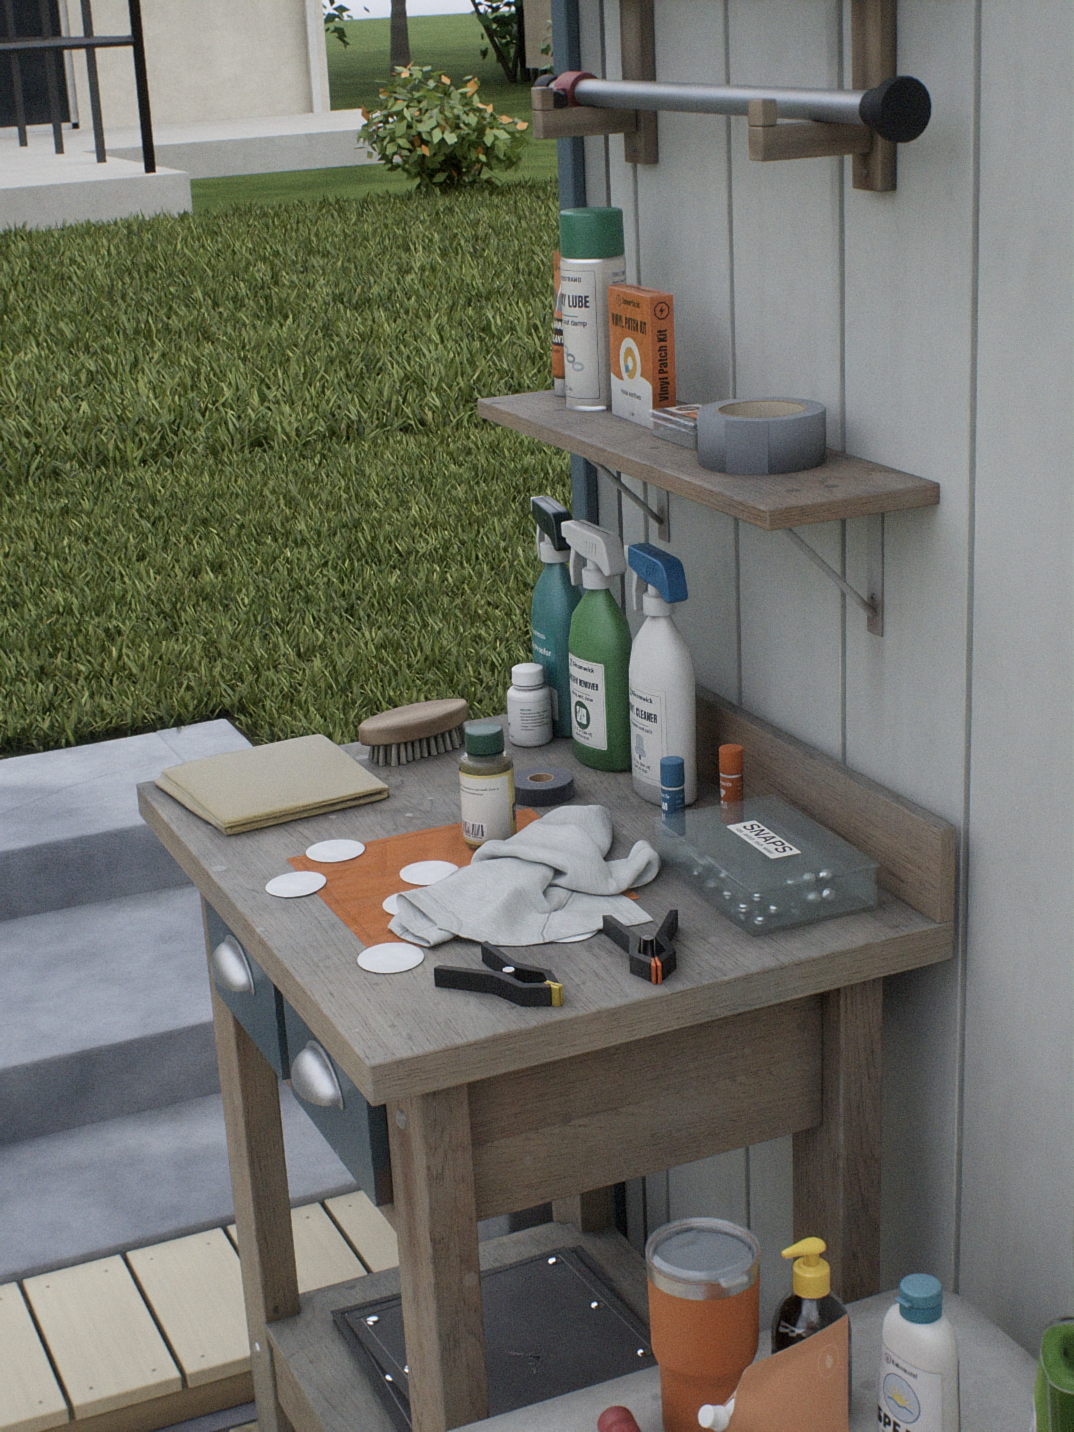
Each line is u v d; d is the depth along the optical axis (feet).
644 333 6.873
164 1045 10.724
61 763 13.280
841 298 6.378
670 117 7.118
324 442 21.747
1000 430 5.750
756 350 6.870
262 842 7.094
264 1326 8.098
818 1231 6.679
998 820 6.082
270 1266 8.026
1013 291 5.590
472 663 14.511
